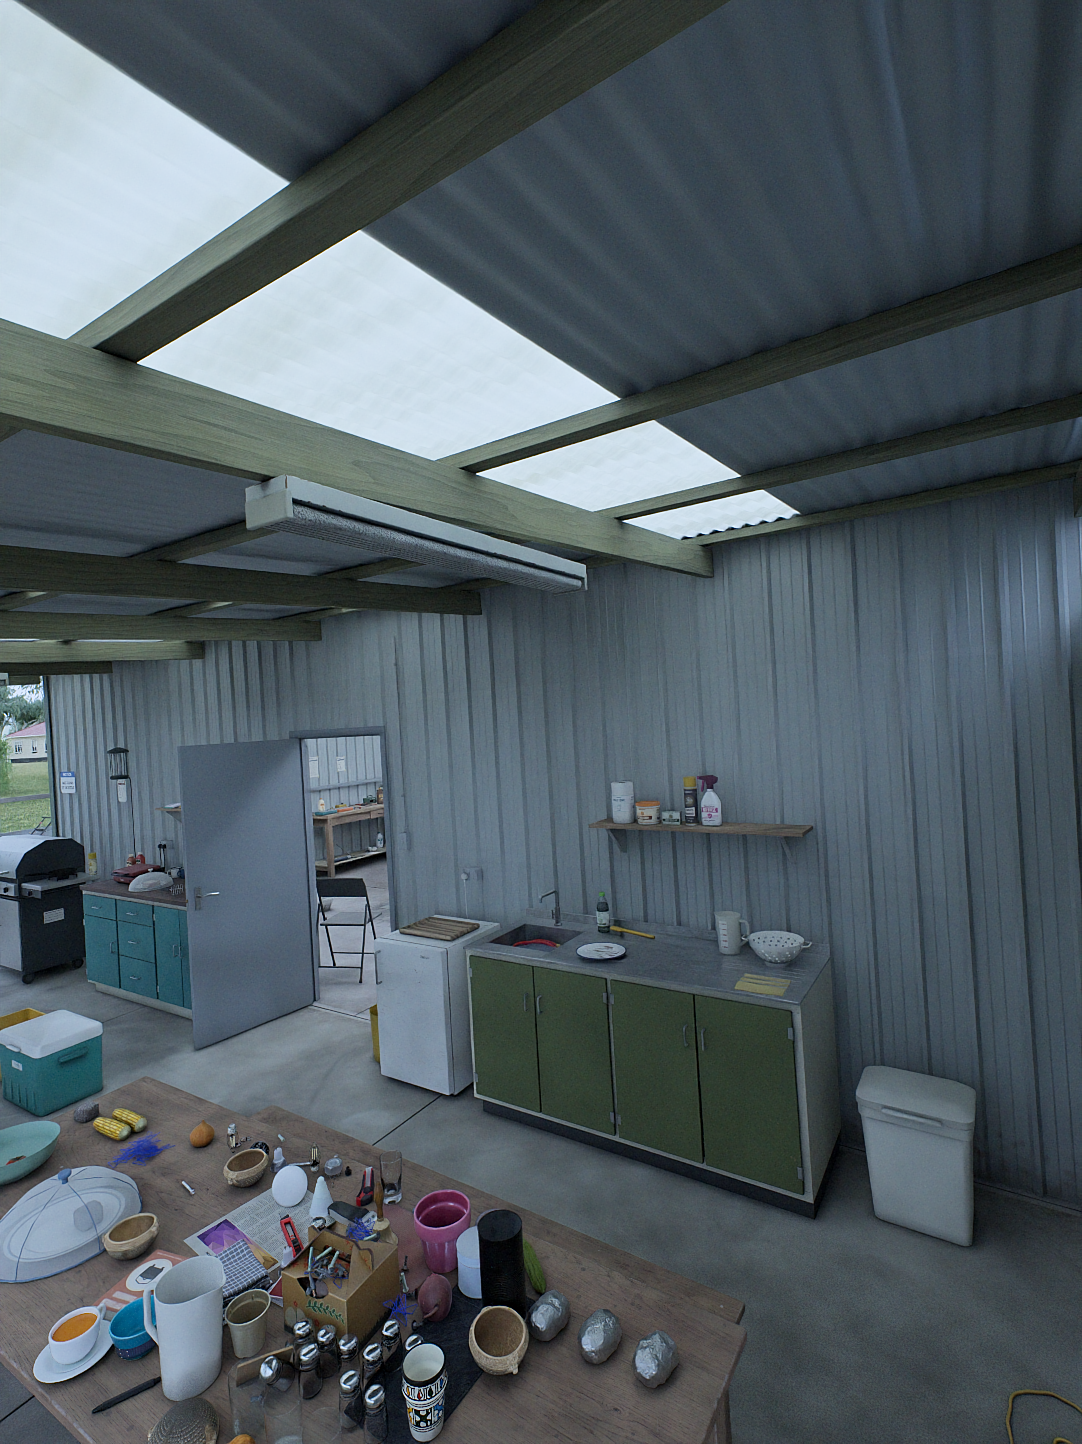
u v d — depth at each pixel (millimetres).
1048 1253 2728
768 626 3538
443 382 1570
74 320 1192
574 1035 3454
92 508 2229
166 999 5422
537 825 4363
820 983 3197
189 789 4855
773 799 3580
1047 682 2962
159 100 798
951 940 3183
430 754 4817
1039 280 1262
